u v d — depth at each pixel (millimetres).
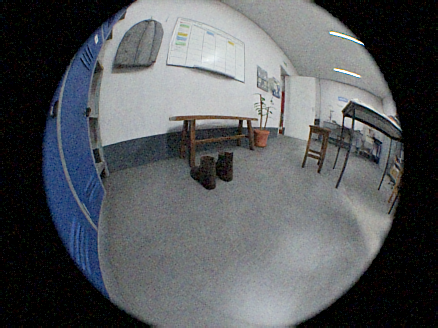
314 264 186
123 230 301
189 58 858
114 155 719
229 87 1343
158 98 858
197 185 711
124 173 754
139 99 739
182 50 760
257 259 278
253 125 1925
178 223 421
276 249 304
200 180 710
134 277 134
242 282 199
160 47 616
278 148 1682
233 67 1247
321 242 266
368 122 424
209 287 181
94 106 437
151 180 715
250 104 1715
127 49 374
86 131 227
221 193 646
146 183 672
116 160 742
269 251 302
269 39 1504
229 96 1394
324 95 2873
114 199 454
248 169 954
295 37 1147
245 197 615
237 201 583
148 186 644
